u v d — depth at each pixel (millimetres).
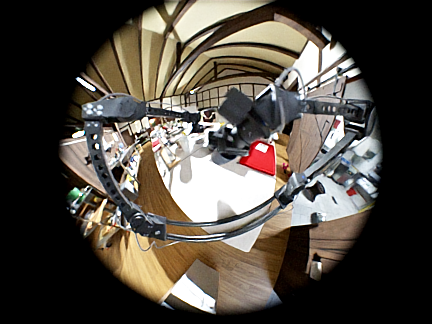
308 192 511
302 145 793
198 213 266
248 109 101
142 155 2104
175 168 541
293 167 1038
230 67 2401
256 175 462
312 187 440
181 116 315
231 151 197
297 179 155
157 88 1991
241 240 129
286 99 51
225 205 312
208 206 307
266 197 308
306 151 626
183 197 338
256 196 331
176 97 4496
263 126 121
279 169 1313
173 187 386
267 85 2421
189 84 3742
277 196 261
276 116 74
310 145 510
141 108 87
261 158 578
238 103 101
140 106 81
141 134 3055
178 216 634
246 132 133
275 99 56
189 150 767
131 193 453
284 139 2864
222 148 187
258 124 112
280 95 52
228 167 548
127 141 1809
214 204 319
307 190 560
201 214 263
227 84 3982
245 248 88
